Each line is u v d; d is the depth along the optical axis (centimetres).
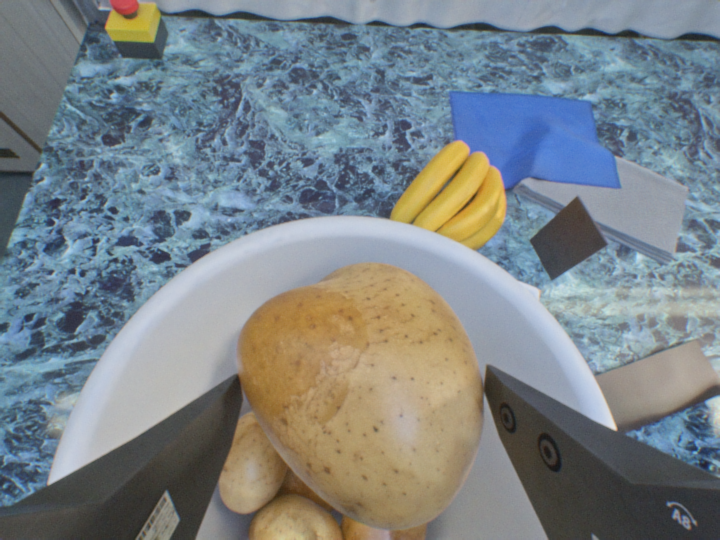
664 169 63.2
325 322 10.4
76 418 19.1
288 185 57.6
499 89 67.8
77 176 56.1
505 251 55.6
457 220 49.9
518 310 23.2
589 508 7.6
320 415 9.9
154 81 63.8
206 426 9.7
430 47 70.8
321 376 10.0
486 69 69.5
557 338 22.2
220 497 33.5
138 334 20.9
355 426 9.6
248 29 69.8
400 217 50.9
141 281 50.6
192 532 9.2
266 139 60.6
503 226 57.2
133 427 22.2
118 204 54.7
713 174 63.4
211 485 10.0
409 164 60.5
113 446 20.7
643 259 56.5
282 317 10.7
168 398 25.4
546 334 22.4
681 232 58.7
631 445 7.6
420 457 9.4
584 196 57.6
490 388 11.7
